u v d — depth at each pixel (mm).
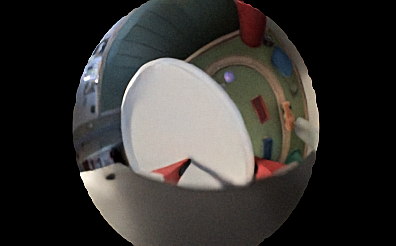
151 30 214
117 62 244
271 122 235
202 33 357
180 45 410
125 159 3364
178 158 113
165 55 442
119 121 1687
